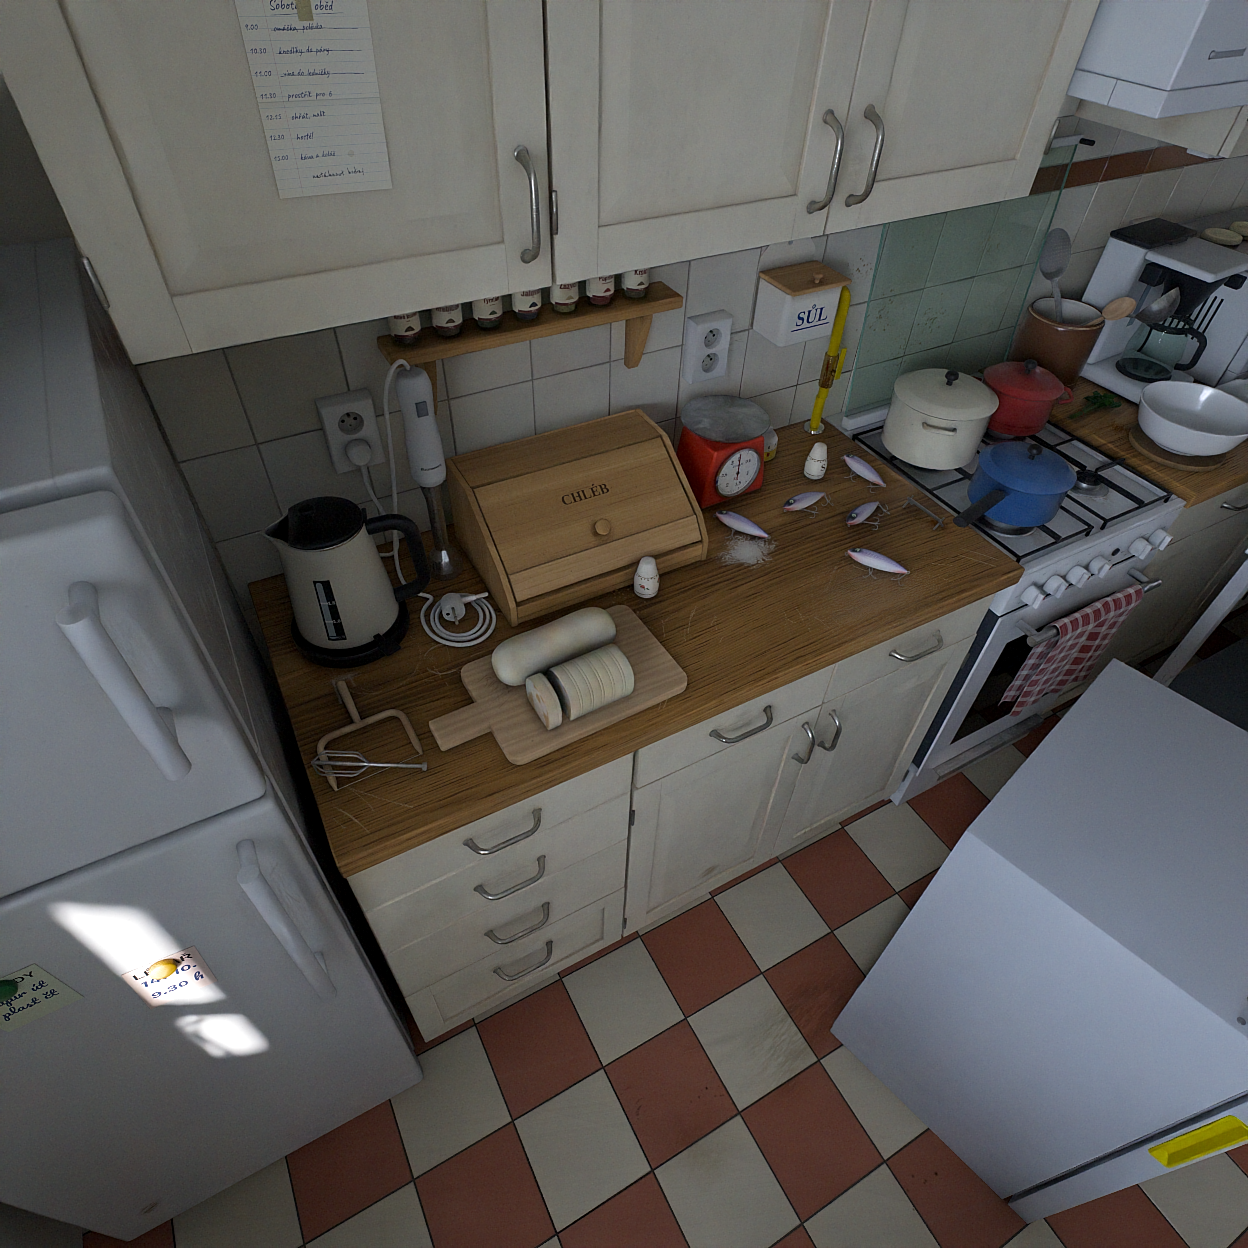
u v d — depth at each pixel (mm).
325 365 1157
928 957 1264
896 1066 1517
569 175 831
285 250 749
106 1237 1401
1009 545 1506
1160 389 1723
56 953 799
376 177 743
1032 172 1156
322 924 1005
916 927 1249
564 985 1730
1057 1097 1190
